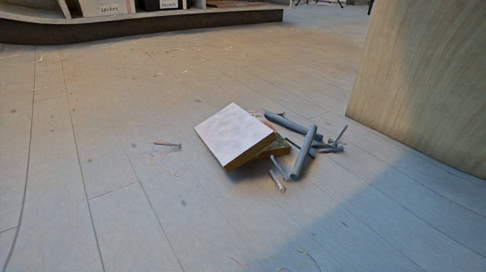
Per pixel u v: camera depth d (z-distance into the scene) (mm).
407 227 357
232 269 302
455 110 444
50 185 408
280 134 562
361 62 562
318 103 705
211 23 1645
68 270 293
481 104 420
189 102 689
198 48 1186
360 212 381
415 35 456
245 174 446
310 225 359
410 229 354
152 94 727
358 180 441
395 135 550
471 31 407
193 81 823
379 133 577
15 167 445
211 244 330
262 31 1587
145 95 720
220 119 527
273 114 598
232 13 1695
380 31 505
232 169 421
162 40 1311
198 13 1564
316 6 3217
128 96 711
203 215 368
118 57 1039
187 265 304
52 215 358
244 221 361
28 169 441
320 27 1794
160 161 471
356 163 482
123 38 1350
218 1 1818
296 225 358
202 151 500
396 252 323
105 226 346
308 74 912
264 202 392
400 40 479
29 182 413
